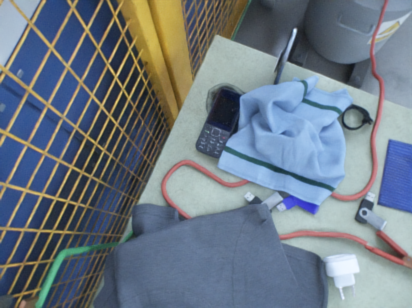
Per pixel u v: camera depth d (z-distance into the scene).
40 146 0.691
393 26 1.282
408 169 0.733
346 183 0.734
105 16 0.726
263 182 0.734
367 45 1.383
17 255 0.772
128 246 0.684
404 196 0.723
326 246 0.714
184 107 0.771
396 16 1.214
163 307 0.675
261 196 0.735
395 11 1.138
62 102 0.703
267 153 0.721
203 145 0.742
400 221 0.718
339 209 0.726
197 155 0.753
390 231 0.716
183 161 0.744
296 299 0.686
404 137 0.747
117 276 0.685
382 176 0.733
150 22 0.652
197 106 0.771
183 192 0.741
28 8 0.522
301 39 1.551
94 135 0.896
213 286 0.689
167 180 0.746
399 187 0.726
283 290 0.691
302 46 1.545
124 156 1.168
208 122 0.750
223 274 0.699
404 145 0.741
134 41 0.664
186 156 0.753
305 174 0.718
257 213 0.704
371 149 0.740
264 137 0.708
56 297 1.092
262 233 0.712
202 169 0.740
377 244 0.712
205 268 0.698
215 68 0.784
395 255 0.708
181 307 0.675
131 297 0.679
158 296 0.677
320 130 0.743
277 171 0.741
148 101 1.177
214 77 0.781
